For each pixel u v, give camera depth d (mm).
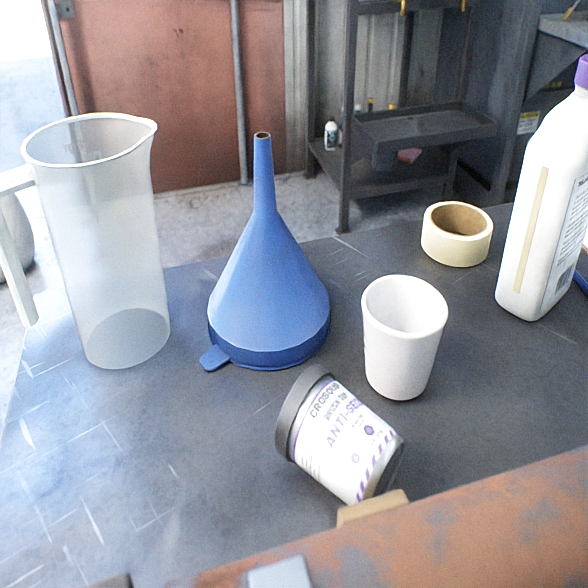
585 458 314
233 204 2825
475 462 459
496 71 2484
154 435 485
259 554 280
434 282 660
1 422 1713
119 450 473
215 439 481
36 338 590
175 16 2547
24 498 438
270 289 534
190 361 559
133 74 2613
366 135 2136
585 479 300
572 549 277
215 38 2648
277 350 536
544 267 555
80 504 433
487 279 664
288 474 452
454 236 668
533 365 547
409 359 475
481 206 2685
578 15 2266
